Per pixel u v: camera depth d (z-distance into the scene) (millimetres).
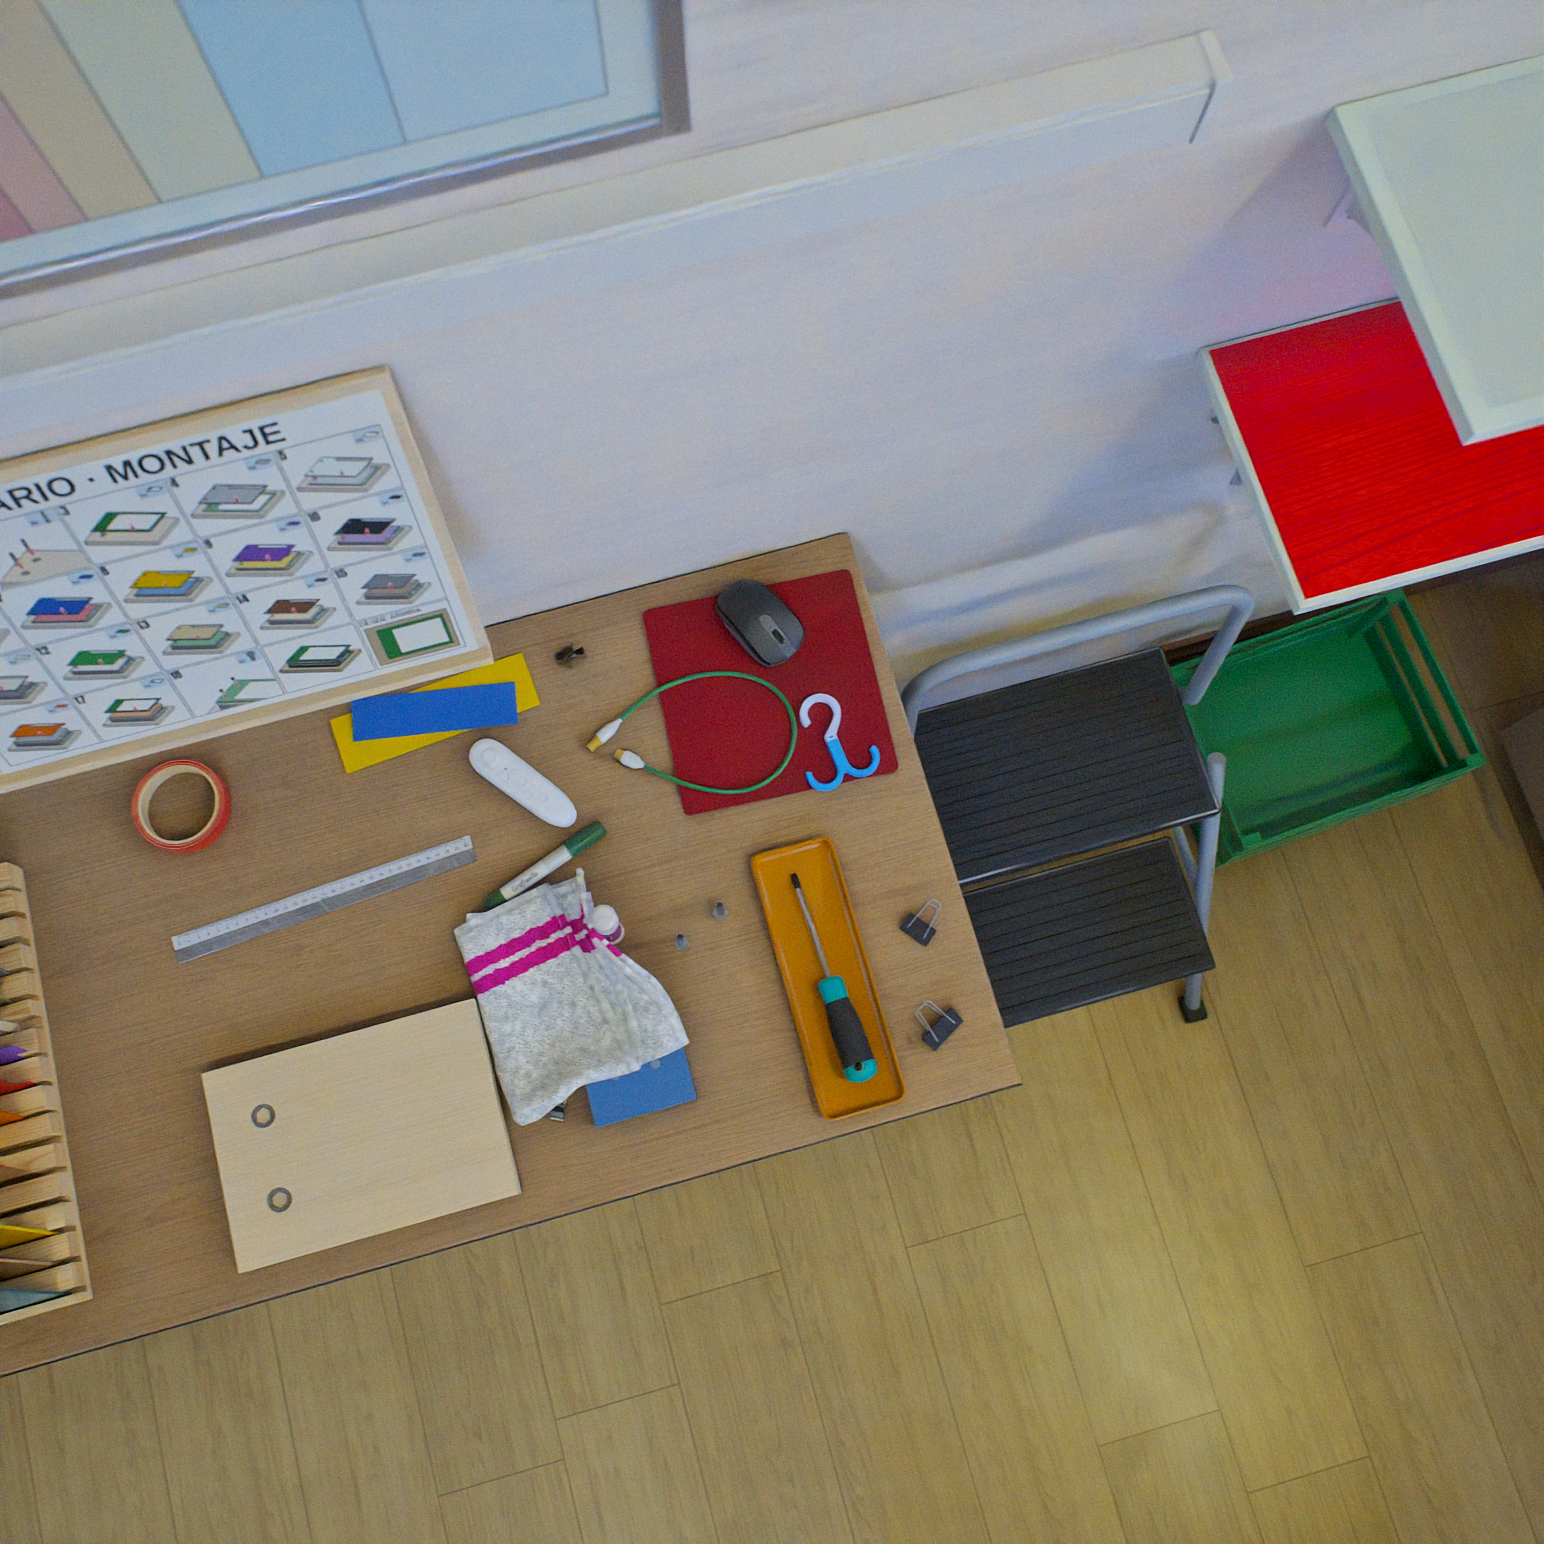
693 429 1323
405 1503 2238
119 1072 1505
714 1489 2239
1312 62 1056
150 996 1522
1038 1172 2345
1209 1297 2298
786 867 1546
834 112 967
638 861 1552
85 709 1283
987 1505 2231
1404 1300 2295
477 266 957
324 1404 2272
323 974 1526
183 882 1550
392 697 1589
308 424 1107
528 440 1262
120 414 1068
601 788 1571
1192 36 989
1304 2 991
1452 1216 2324
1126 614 1737
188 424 1082
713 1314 2298
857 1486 2239
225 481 1129
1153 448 1656
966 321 1273
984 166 997
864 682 1592
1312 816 2472
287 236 937
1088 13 943
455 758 1580
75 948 1535
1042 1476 2240
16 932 1504
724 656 1600
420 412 1174
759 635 1572
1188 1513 2226
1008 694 2043
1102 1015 2402
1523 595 2566
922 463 1526
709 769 1570
